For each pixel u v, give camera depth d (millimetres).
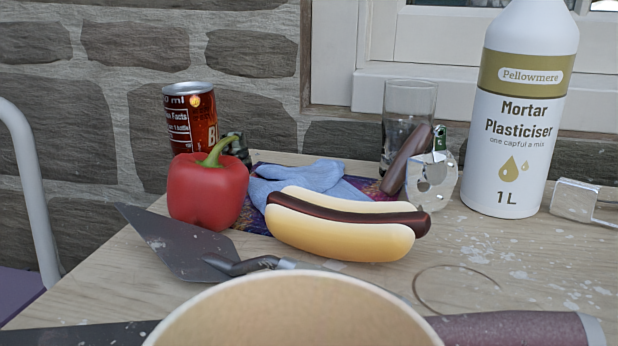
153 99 738
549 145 464
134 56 716
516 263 419
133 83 740
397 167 511
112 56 727
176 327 192
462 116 668
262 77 683
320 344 230
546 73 428
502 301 370
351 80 717
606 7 915
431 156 458
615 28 673
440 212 504
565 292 382
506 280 396
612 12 680
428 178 476
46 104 791
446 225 479
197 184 417
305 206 420
